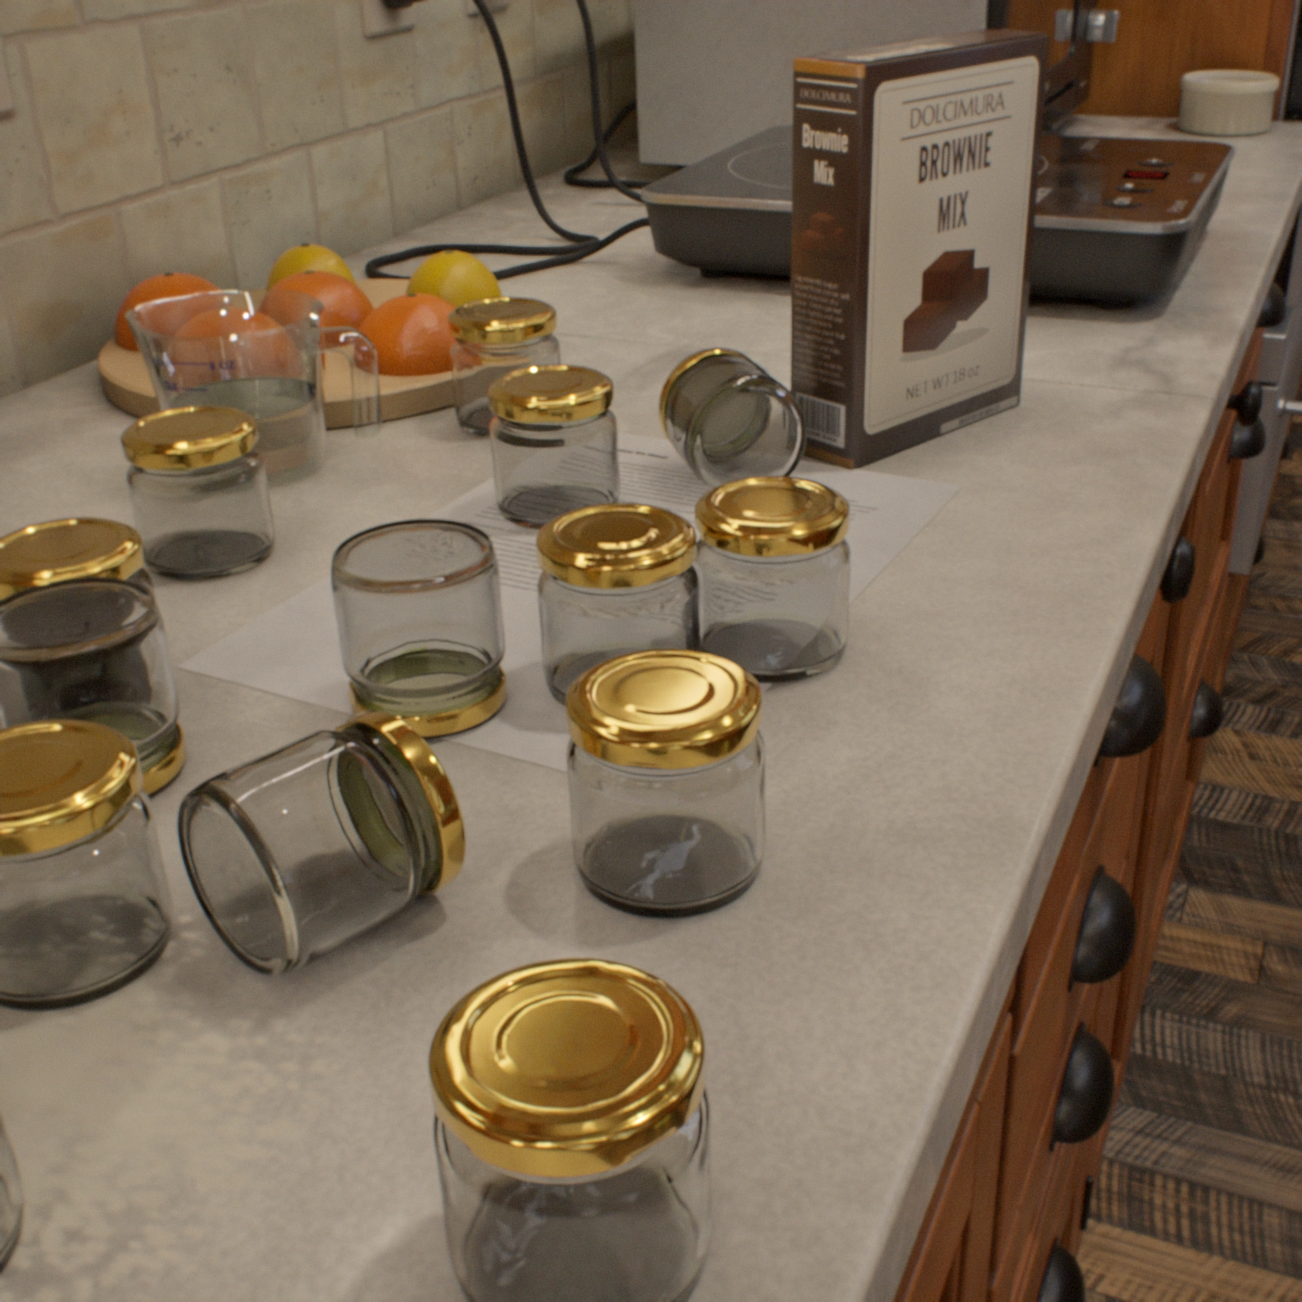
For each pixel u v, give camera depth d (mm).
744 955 434
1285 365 1792
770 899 456
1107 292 968
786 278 1086
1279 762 2220
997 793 502
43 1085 396
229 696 576
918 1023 407
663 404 748
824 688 567
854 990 419
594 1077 306
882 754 525
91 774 412
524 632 614
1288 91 1627
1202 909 1928
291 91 1091
